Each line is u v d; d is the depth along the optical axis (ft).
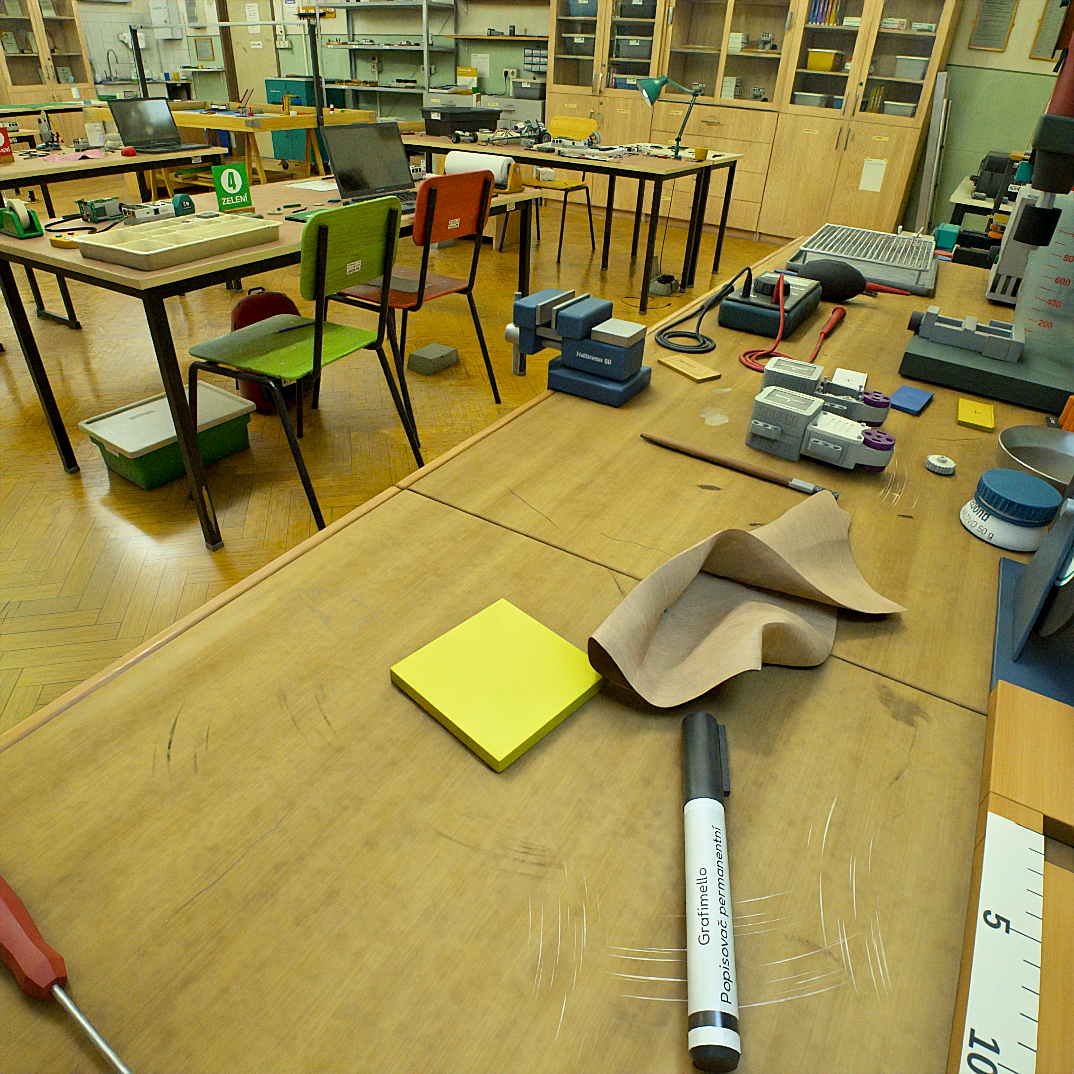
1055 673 1.169
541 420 1.924
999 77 14.969
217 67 26.548
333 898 0.817
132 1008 0.701
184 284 4.931
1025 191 3.214
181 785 0.931
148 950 0.751
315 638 1.181
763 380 2.000
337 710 1.056
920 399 2.158
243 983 0.731
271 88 23.522
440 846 0.881
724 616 1.187
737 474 1.725
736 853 0.891
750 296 2.655
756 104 16.441
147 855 0.844
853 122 15.505
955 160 16.185
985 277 3.757
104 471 6.983
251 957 0.754
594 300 2.085
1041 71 14.515
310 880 0.834
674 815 0.934
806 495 1.658
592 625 1.243
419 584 1.314
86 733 0.990
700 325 2.699
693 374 2.230
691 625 1.227
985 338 2.325
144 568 5.730
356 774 0.963
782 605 1.304
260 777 0.950
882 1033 0.716
